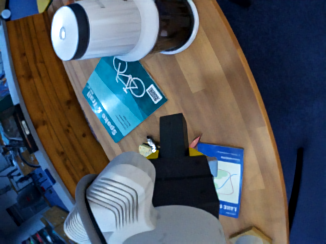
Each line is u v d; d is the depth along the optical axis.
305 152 0.994
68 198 1.029
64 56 0.238
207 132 0.456
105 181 0.101
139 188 0.099
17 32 0.970
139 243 0.100
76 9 0.203
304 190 1.058
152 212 0.117
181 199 0.151
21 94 0.960
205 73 0.404
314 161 0.966
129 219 0.108
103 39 0.237
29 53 1.040
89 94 0.648
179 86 0.451
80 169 1.151
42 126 1.039
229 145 0.435
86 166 1.185
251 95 0.367
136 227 0.108
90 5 0.215
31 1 2.141
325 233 1.016
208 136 0.458
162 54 0.443
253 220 0.472
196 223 0.111
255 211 0.458
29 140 0.969
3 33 0.886
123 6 0.246
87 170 1.183
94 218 0.098
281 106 1.007
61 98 1.169
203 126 0.456
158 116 0.520
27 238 4.476
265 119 0.370
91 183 0.123
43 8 1.192
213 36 0.364
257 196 0.439
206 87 0.415
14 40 0.952
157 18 0.275
